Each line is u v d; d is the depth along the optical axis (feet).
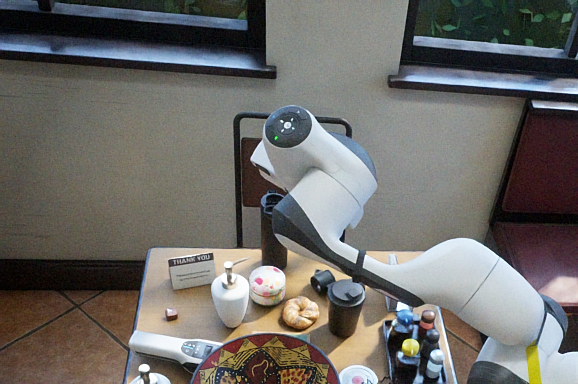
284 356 4.566
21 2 5.996
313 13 6.002
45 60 5.844
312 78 6.473
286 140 2.973
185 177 7.096
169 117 6.545
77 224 7.334
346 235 8.081
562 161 7.397
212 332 4.942
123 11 6.198
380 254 5.848
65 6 6.080
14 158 6.614
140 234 7.575
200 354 4.561
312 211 3.003
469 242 3.110
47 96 6.192
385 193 7.688
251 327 5.037
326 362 4.468
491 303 3.035
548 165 7.398
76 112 6.354
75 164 6.772
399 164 7.409
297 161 3.055
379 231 8.117
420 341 5.203
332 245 3.045
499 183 7.844
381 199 7.745
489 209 8.130
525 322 3.061
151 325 4.892
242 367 4.487
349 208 3.094
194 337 4.882
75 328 7.590
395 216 7.976
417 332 5.263
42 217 7.192
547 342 3.327
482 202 8.026
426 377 4.967
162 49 6.176
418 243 8.374
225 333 4.956
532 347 3.261
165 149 6.805
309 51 6.263
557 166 7.427
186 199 7.312
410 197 7.791
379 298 5.474
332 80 6.522
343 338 5.114
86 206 7.175
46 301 7.786
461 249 3.064
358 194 3.100
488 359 3.266
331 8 5.993
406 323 4.909
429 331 4.952
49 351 7.321
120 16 6.123
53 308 7.733
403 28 6.239
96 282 7.930
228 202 7.432
